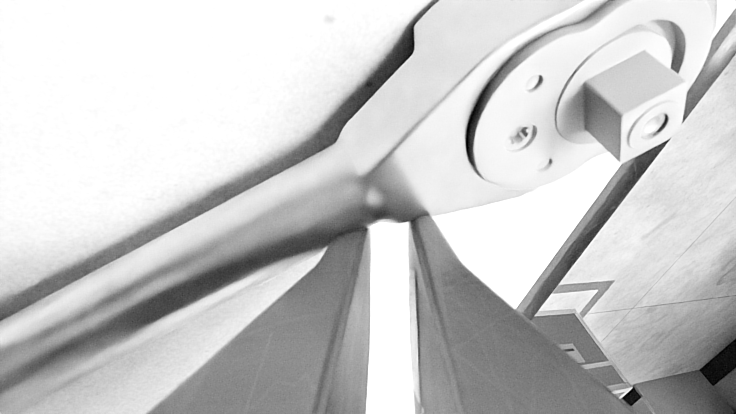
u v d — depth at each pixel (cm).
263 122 10.2
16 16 7.6
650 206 176.5
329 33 9.5
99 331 9.5
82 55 8.3
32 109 8.6
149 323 9.6
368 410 20.4
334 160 9.5
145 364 13.9
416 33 9.5
